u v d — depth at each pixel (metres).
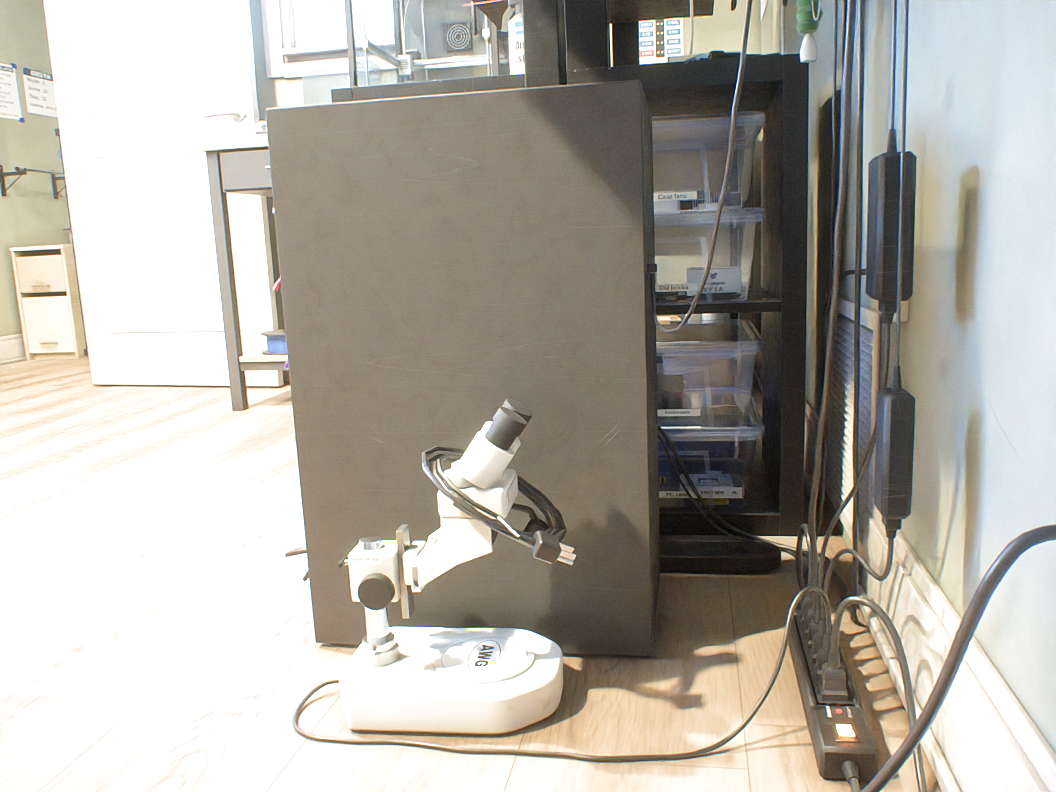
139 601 1.303
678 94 1.428
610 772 0.836
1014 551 0.420
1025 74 0.637
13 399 3.336
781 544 1.406
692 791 0.801
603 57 1.437
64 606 1.294
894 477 0.774
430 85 1.422
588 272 0.977
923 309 0.934
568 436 1.017
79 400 3.239
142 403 3.108
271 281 3.257
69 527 1.683
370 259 1.017
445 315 1.014
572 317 0.990
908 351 1.002
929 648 0.862
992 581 0.427
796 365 1.409
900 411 0.763
